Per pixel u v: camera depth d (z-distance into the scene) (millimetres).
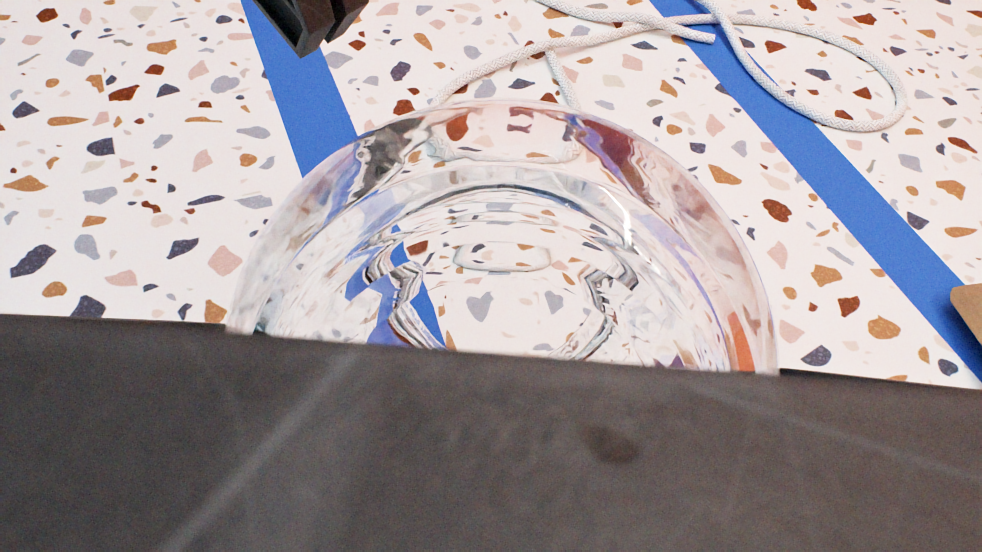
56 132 368
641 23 463
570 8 467
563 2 468
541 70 434
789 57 465
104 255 327
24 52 401
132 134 373
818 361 330
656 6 485
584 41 444
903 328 345
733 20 478
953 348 341
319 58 421
